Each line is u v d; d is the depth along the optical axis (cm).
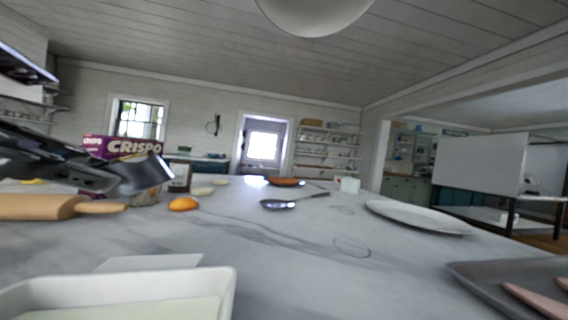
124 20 147.3
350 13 48.4
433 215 43.9
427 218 42.3
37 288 11.5
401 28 129.6
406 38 139.3
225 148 274.1
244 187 61.6
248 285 16.4
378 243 27.4
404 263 22.4
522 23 116.3
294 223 32.5
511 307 14.5
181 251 20.8
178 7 128.4
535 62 121.1
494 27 121.4
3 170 8.6
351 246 25.7
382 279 18.9
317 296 15.8
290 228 30.1
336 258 22.2
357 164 312.7
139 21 147.2
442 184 252.3
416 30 130.2
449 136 371.0
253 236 26.1
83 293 12.0
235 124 275.5
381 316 14.3
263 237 26.0
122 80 240.4
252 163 484.0
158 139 251.6
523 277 21.3
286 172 297.4
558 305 15.8
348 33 139.4
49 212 24.1
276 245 24.1
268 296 15.3
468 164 224.6
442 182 251.9
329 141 305.3
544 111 265.3
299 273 18.7
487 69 147.1
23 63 11.3
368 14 119.9
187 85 258.1
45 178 10.5
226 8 125.5
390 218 40.8
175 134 257.9
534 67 121.2
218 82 264.8
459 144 237.9
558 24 112.7
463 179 227.5
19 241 19.9
